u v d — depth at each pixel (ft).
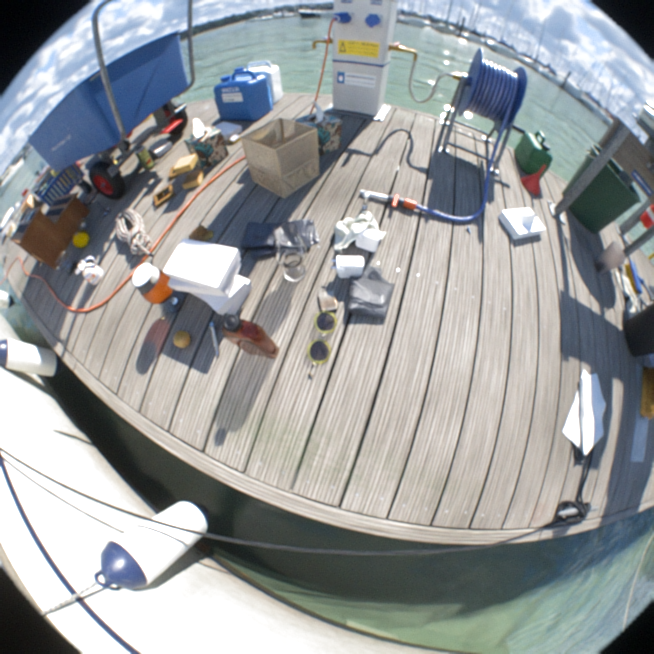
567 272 2.435
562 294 2.314
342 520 1.601
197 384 1.906
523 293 2.278
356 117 3.310
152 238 2.406
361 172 2.751
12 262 2.510
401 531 1.567
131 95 1.432
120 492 2.020
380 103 3.161
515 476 1.688
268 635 1.086
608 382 1.960
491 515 1.577
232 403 1.873
